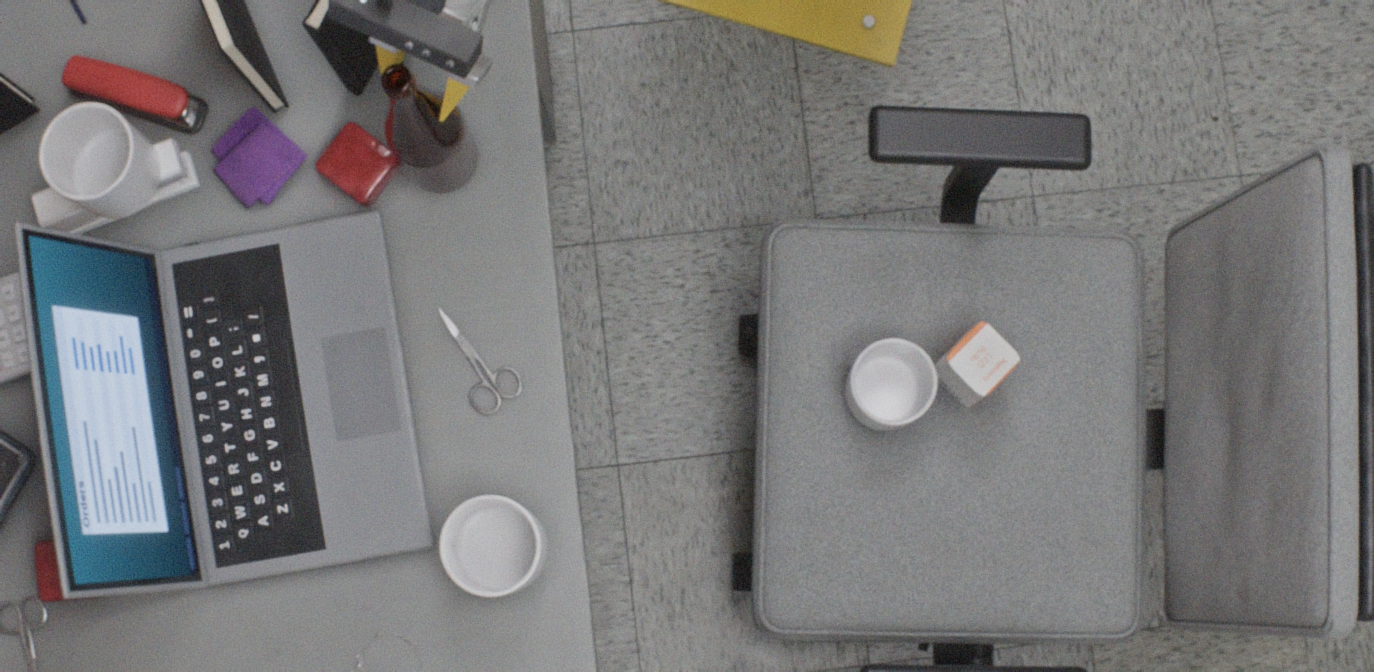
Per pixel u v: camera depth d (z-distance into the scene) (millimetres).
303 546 1688
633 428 2451
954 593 1964
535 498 1710
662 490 2440
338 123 1757
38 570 1671
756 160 2498
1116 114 2508
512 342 1729
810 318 2000
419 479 1697
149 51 1767
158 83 1702
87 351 1574
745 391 2457
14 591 1697
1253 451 1625
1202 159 2500
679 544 2431
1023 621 1965
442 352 1728
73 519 1502
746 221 2487
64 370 1535
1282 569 1549
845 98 2510
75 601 1696
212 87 1762
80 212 1677
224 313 1716
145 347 1664
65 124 1608
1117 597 1965
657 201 2491
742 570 2368
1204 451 1750
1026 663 2410
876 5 2514
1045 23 2525
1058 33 2523
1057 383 1994
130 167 1587
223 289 1719
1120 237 2026
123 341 1631
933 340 1993
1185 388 1812
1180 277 1832
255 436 1700
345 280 1720
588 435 2449
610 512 2436
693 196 2492
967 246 2014
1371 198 1519
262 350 1710
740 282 2476
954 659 2021
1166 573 1850
